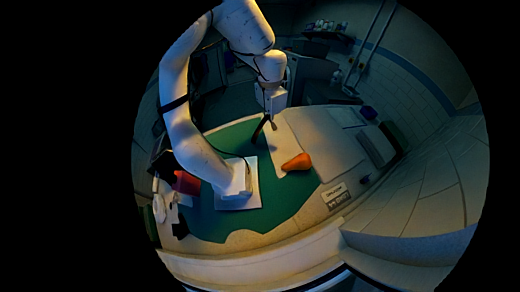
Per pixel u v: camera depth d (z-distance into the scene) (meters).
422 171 0.185
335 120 0.611
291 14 0.723
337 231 0.241
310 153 0.460
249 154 0.394
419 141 0.546
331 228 0.242
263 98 0.268
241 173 0.269
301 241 0.211
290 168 0.379
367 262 0.117
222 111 1.557
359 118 0.715
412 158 0.394
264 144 0.433
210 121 1.377
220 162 0.186
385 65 0.515
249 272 0.126
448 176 0.064
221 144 0.376
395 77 0.507
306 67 0.830
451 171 0.061
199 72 0.874
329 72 0.978
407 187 0.193
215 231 0.210
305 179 0.402
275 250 0.185
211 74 1.311
